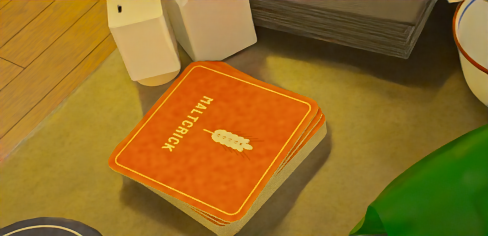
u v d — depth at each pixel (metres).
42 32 2.213
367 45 0.468
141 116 0.466
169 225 0.408
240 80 0.452
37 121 1.969
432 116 0.428
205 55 0.475
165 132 0.434
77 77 2.058
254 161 0.409
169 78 0.481
